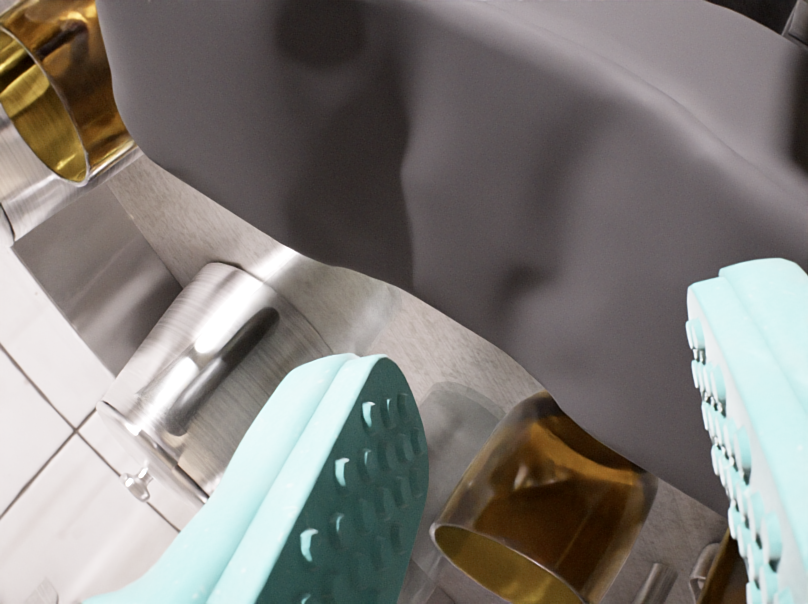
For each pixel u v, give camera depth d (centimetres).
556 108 10.8
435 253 15.5
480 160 12.5
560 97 10.6
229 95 14.5
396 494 5.9
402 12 11.1
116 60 16.6
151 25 14.2
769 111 9.5
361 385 5.9
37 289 43.5
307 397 5.8
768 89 9.8
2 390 43.1
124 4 14.2
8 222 30.6
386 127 13.4
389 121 13.2
